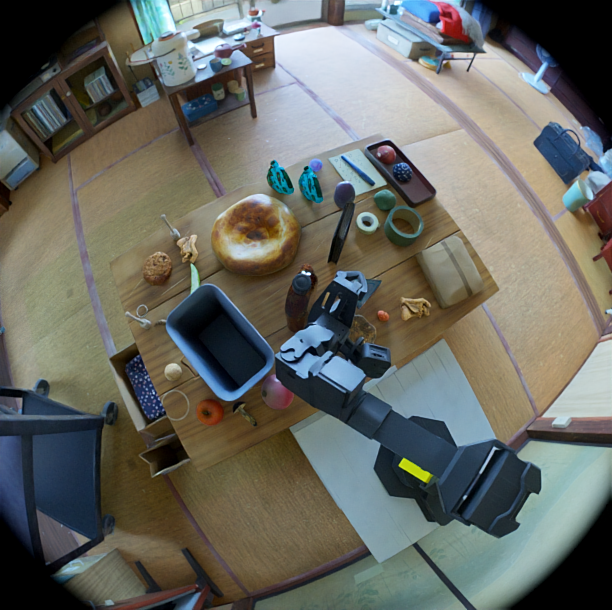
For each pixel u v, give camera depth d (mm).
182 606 880
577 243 1592
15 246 1583
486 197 1643
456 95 1898
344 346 464
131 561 1141
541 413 1333
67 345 1422
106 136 1785
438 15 1468
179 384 704
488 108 1882
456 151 1728
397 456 657
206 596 999
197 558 1173
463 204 1622
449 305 715
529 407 1344
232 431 679
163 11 1378
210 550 1188
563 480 791
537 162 1757
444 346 748
